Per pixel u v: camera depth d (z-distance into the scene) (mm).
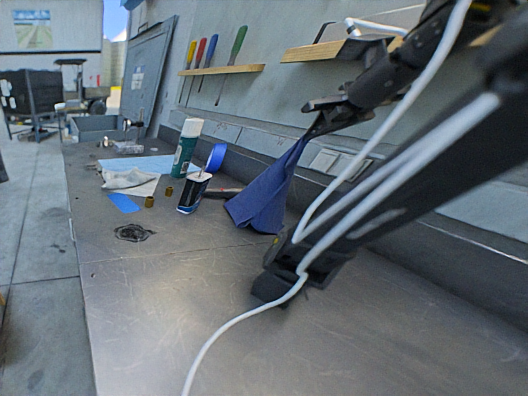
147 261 445
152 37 1326
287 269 335
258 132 683
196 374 273
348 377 265
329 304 350
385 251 432
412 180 176
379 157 433
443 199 175
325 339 304
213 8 827
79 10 10638
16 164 3811
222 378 268
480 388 252
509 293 313
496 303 323
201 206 629
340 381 262
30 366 1081
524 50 112
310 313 338
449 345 293
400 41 357
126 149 1079
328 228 249
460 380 259
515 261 306
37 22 10698
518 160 140
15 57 11524
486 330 308
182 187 742
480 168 151
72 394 979
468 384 256
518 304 307
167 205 639
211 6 836
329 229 249
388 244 427
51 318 1298
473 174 155
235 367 278
